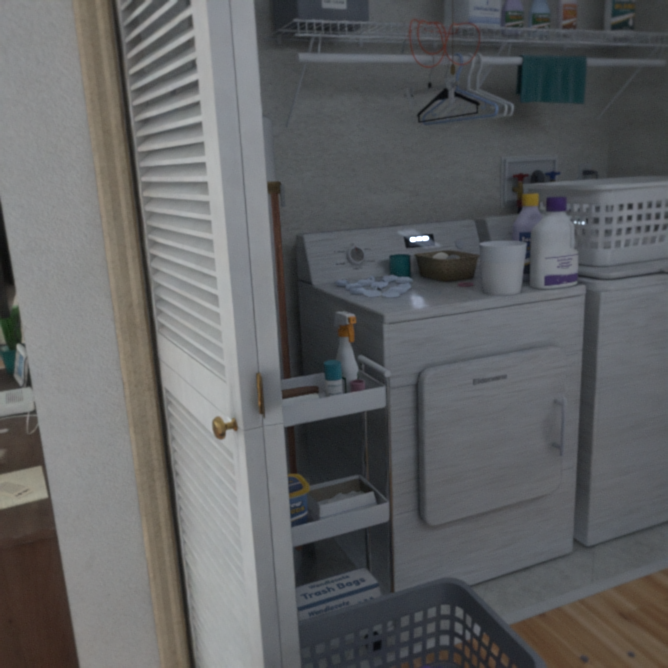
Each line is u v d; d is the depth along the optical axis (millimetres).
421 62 2139
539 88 2318
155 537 1377
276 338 920
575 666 1751
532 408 1960
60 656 1567
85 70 1143
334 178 2411
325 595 1784
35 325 1212
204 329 1035
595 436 2143
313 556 2291
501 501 1990
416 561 1963
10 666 1525
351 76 2354
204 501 1204
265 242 885
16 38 1106
